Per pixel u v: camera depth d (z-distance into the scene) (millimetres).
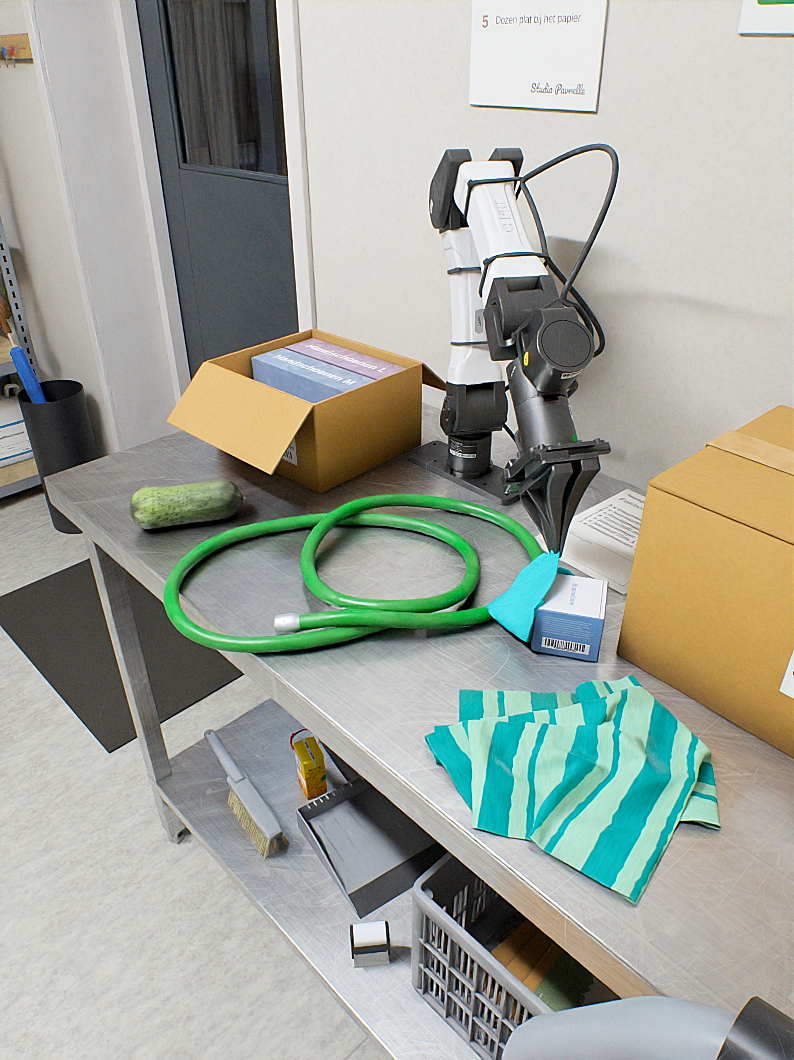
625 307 1018
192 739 1827
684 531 676
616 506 1048
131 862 1546
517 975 1130
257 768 1501
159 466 1159
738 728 706
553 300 756
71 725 1865
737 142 840
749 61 800
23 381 2425
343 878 1294
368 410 1093
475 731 676
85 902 1471
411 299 1305
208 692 1950
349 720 719
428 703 737
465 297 988
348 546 970
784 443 749
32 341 2814
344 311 1445
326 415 1035
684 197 906
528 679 764
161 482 1116
